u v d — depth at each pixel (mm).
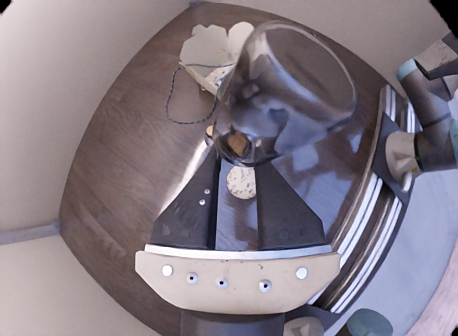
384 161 235
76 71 245
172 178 343
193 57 275
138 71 376
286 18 324
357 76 289
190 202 89
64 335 122
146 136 357
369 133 284
